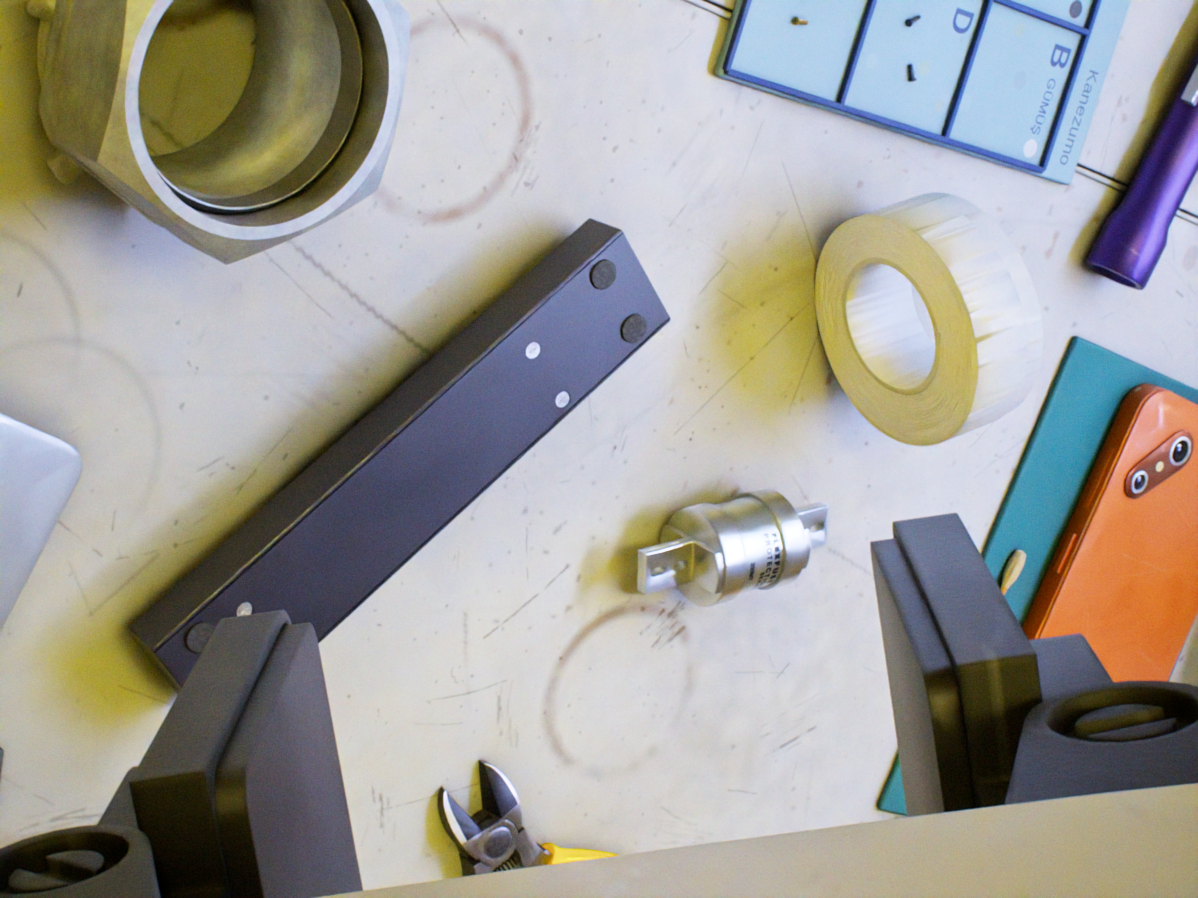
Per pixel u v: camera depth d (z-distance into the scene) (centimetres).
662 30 64.9
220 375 60.1
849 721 76.3
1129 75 75.7
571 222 64.9
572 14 63.1
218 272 59.2
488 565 66.5
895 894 10.6
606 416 67.4
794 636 73.9
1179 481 80.5
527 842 68.9
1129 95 75.9
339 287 61.3
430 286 62.9
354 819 66.2
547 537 67.4
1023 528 78.1
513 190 63.6
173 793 15.6
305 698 18.5
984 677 15.3
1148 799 11.6
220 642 18.6
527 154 63.5
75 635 59.7
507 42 62.2
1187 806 11.4
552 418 63.3
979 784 15.4
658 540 69.7
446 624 66.2
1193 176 76.0
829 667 75.2
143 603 60.6
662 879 11.4
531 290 62.6
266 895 16.0
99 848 15.6
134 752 61.6
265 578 59.5
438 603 65.8
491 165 63.0
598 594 69.0
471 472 62.2
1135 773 13.7
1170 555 81.2
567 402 63.4
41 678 59.5
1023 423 77.2
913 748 17.6
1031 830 11.3
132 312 58.2
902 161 71.2
